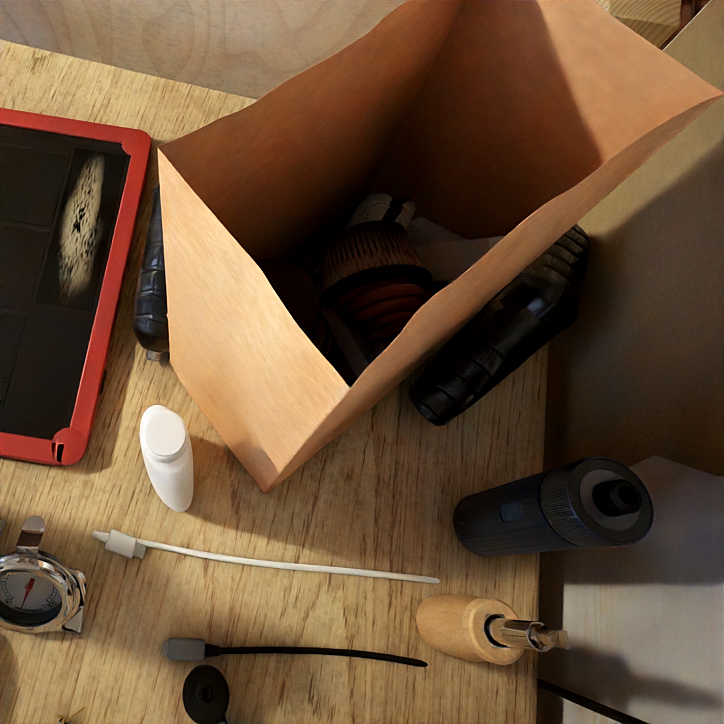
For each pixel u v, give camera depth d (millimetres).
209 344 414
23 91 656
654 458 454
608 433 508
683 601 407
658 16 546
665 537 430
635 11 548
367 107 410
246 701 485
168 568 512
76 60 670
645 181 538
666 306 475
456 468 540
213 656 493
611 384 517
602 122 358
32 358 554
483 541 479
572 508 367
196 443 543
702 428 418
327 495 531
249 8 650
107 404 552
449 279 480
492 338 510
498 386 564
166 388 558
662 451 447
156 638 496
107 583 508
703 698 382
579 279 527
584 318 577
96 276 579
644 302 501
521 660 498
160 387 558
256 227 450
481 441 548
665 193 508
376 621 503
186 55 728
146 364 564
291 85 314
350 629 501
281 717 482
